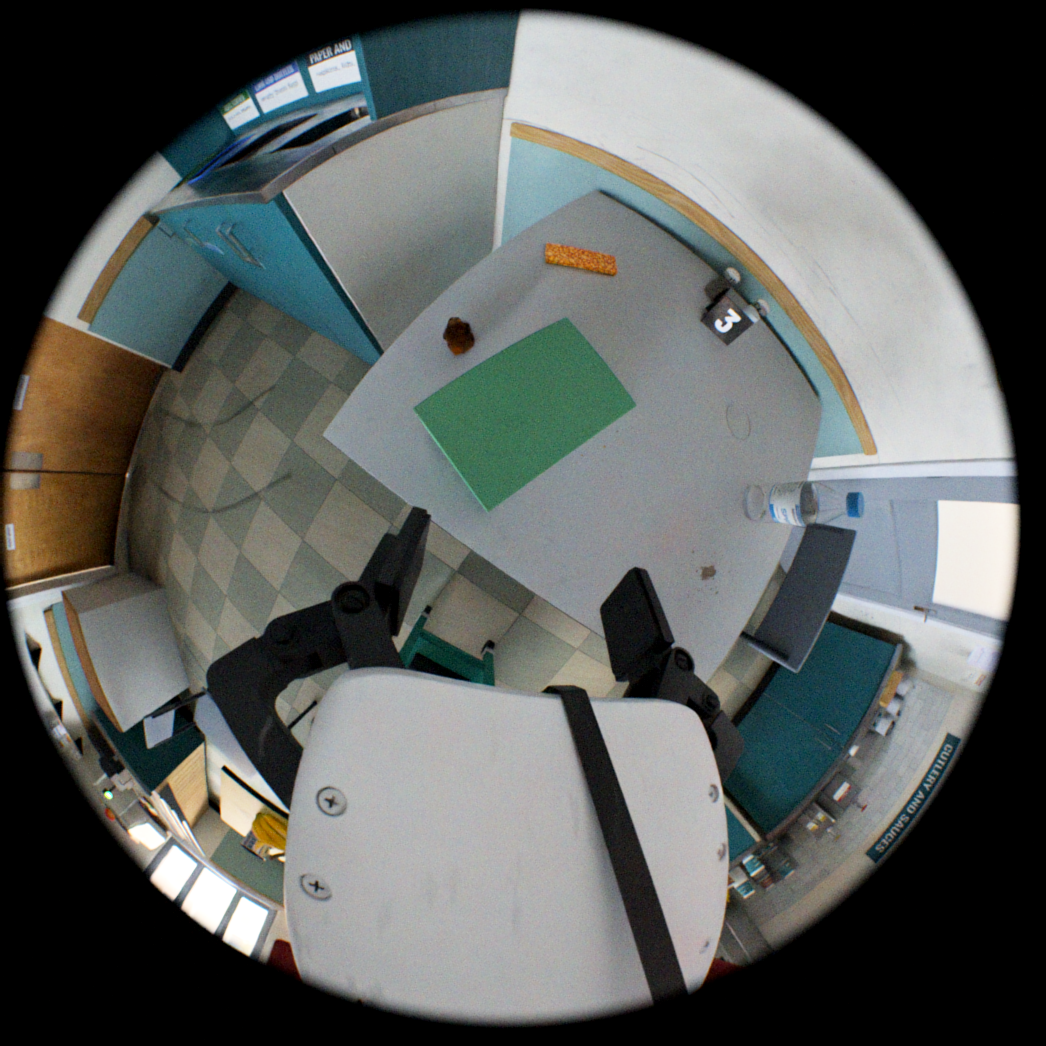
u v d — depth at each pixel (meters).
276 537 1.031
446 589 1.102
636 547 0.375
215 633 1.007
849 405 0.340
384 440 0.343
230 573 1.011
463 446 0.233
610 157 0.247
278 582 1.040
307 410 1.018
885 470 0.325
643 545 0.376
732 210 0.224
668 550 0.380
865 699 0.483
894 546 0.401
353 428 0.338
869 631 0.724
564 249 0.332
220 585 1.005
